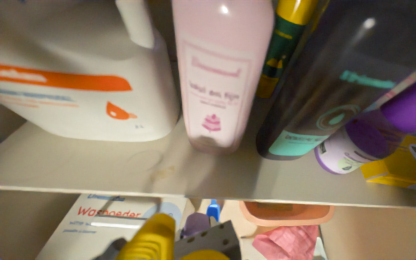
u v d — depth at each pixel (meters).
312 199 0.225
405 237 0.337
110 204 0.274
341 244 0.491
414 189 0.287
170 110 0.205
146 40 0.135
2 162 0.162
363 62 0.099
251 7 0.081
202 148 0.211
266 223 0.433
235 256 0.148
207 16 0.083
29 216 0.228
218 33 0.089
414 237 0.322
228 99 0.130
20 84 0.118
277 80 0.298
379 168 0.251
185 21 0.089
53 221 0.265
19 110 0.145
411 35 0.086
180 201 0.303
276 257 0.487
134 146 0.206
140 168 0.192
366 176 0.270
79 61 0.109
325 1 0.265
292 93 0.143
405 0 0.078
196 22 0.086
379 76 0.109
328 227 0.555
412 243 0.324
